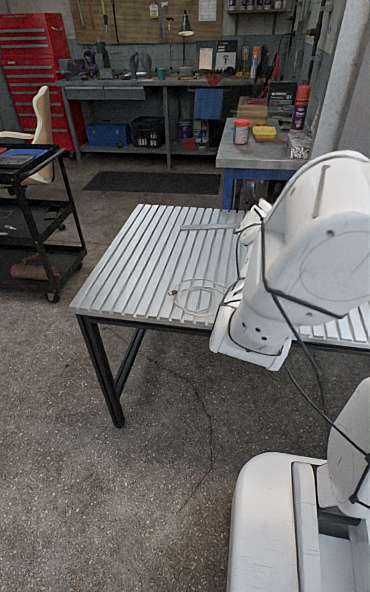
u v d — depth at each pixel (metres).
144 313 0.918
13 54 3.579
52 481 1.289
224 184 1.543
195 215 1.394
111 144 4.020
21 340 1.868
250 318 0.421
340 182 0.302
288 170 1.465
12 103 3.886
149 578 1.059
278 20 3.401
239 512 0.867
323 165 0.336
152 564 1.086
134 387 1.613
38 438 1.424
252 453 1.357
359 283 0.302
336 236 0.272
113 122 4.315
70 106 3.941
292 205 0.338
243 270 0.650
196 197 3.311
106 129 3.913
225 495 1.239
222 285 1.006
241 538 0.822
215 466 1.320
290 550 0.801
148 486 1.269
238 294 0.619
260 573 0.769
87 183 3.662
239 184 2.369
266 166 1.433
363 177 0.307
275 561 0.786
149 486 1.269
